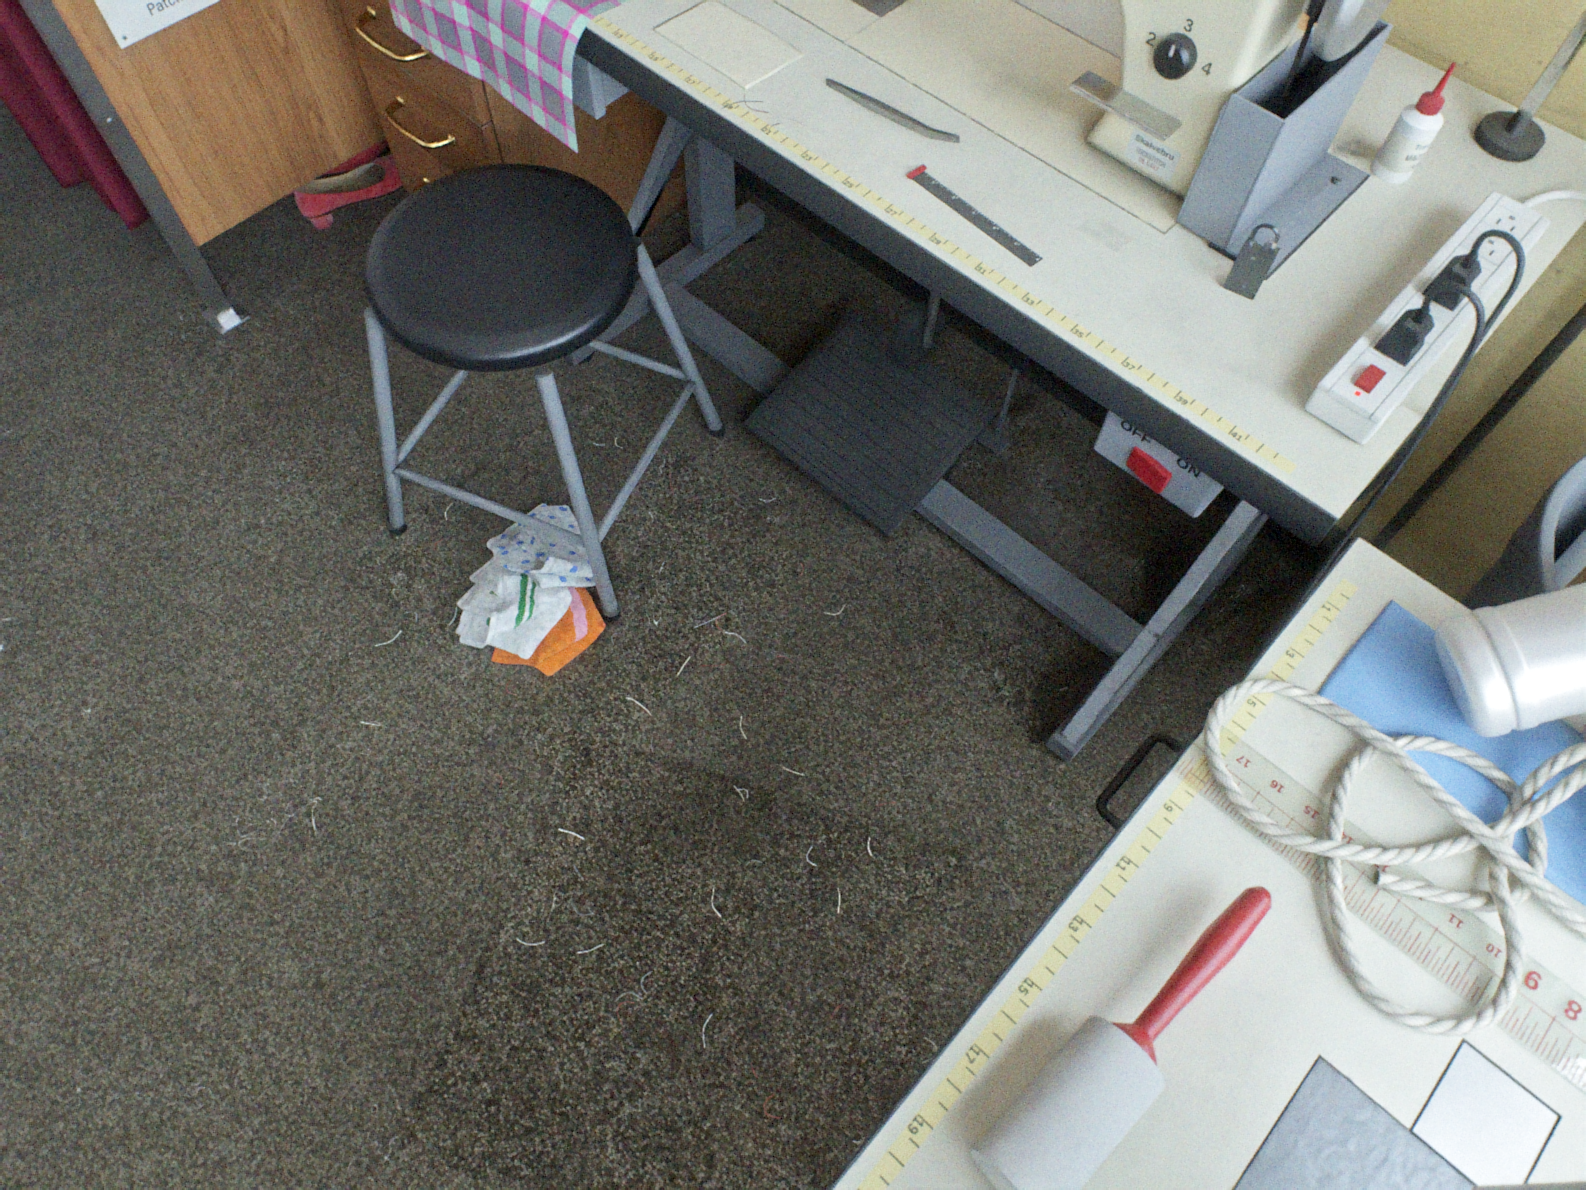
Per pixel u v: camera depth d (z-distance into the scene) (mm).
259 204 1819
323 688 1574
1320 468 860
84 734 1533
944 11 1134
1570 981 674
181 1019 1355
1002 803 1512
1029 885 1458
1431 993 668
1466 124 1065
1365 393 851
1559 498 1047
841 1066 1345
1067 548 1716
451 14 1221
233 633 1614
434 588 1658
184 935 1404
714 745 1545
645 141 1875
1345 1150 625
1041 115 1058
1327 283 957
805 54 1095
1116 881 697
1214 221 956
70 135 1605
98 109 1538
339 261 1981
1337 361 914
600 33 1105
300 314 1918
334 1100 1315
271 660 1594
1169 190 1005
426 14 1254
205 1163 1279
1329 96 905
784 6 1133
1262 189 930
